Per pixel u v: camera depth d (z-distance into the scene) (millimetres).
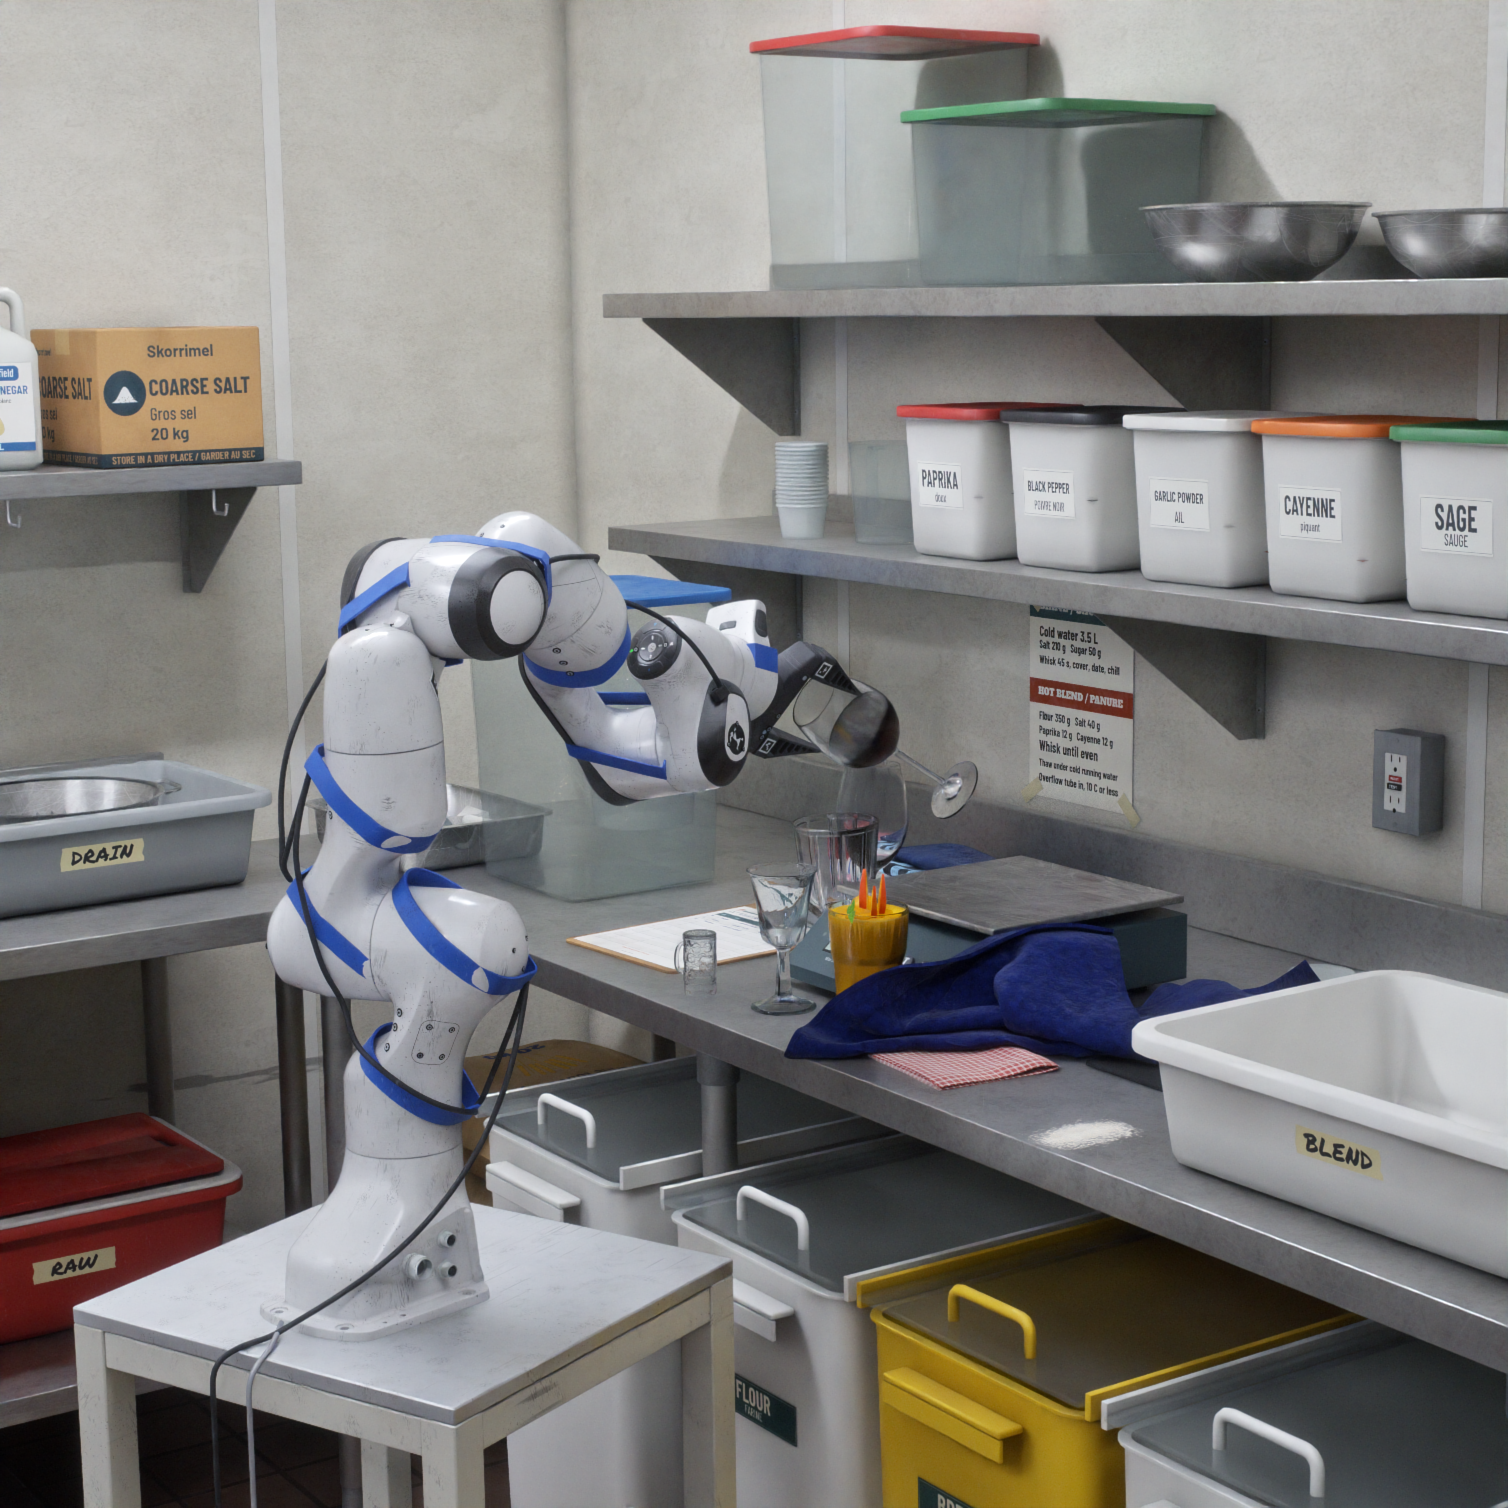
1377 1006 2670
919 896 3146
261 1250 2718
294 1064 4111
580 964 3307
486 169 4536
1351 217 3020
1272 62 3256
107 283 4200
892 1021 2908
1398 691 3194
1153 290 3032
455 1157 2582
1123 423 3161
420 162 4467
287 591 4433
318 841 4086
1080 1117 2665
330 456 4445
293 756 4477
